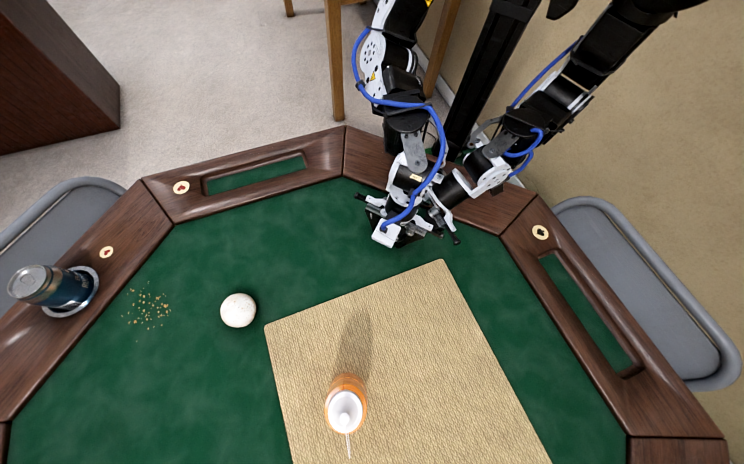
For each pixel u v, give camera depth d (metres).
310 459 0.418
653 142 0.903
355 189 0.637
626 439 0.444
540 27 1.128
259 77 1.907
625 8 0.348
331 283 0.540
